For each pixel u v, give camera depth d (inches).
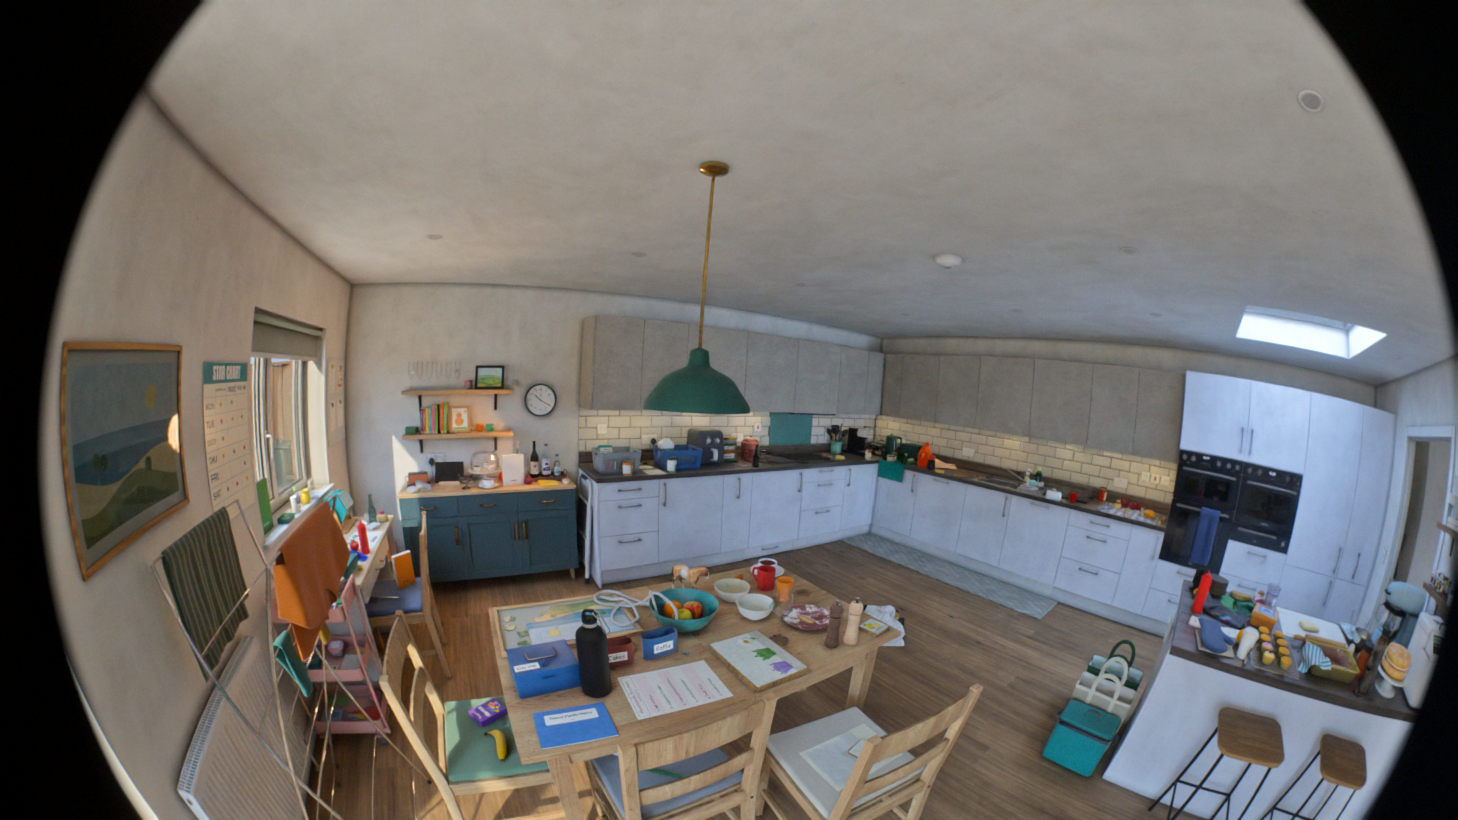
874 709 83.70
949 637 112.66
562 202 62.00
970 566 161.73
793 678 51.89
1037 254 66.40
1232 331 66.03
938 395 179.04
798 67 29.50
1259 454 68.99
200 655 13.58
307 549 27.64
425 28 16.69
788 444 196.74
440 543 108.83
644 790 35.18
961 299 113.76
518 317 126.50
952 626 118.81
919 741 37.77
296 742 32.66
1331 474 44.93
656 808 39.36
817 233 76.69
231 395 34.32
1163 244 43.81
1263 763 18.35
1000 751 66.24
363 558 67.11
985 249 70.65
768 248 88.79
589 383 131.30
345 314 90.77
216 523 23.21
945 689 89.12
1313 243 17.73
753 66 29.77
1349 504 37.71
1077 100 23.71
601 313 142.06
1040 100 25.99
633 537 136.99
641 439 158.11
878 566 165.84
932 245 74.40
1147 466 117.68
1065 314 105.10
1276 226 21.66
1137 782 44.76
